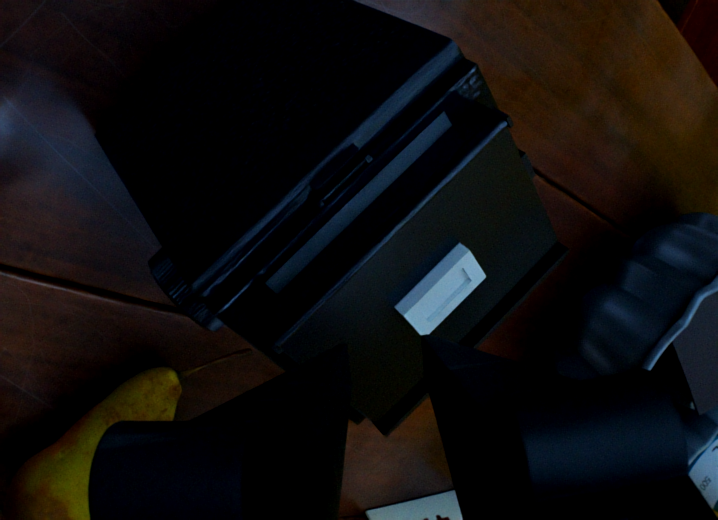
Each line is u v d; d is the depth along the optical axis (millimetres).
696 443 573
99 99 237
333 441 126
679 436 71
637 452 71
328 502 115
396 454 460
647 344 409
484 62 331
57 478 260
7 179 231
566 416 74
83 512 256
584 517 67
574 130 396
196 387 331
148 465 75
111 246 269
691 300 398
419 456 478
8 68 212
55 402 288
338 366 136
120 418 281
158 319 300
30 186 238
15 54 211
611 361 429
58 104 229
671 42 410
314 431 110
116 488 74
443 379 123
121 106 244
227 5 247
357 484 453
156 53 241
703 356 468
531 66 351
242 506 73
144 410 285
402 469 474
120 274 278
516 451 75
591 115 398
